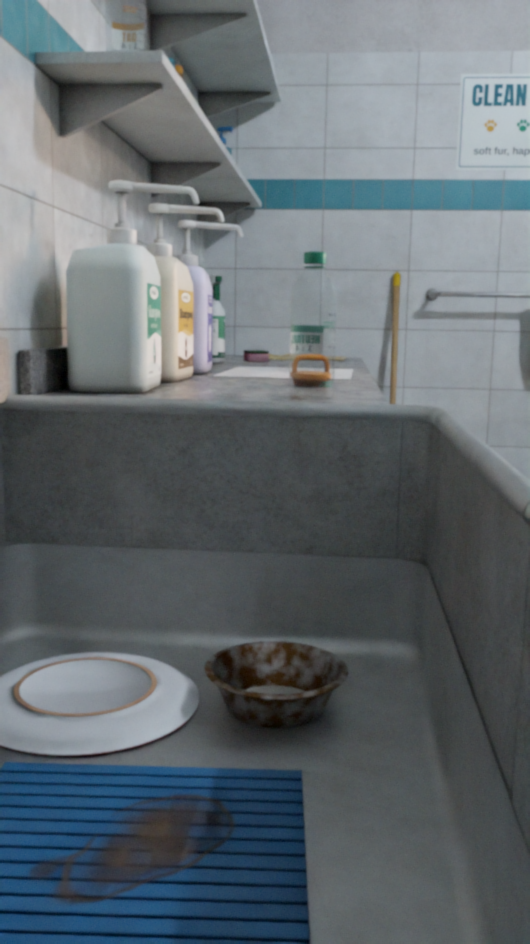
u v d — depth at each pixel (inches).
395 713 39.89
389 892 27.32
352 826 30.89
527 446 118.29
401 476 45.45
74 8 58.92
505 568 24.46
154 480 46.76
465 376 117.40
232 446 46.02
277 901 26.06
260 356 100.40
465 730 30.56
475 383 117.44
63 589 48.38
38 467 47.25
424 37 110.67
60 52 51.61
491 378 117.12
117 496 47.12
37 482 47.40
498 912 23.82
